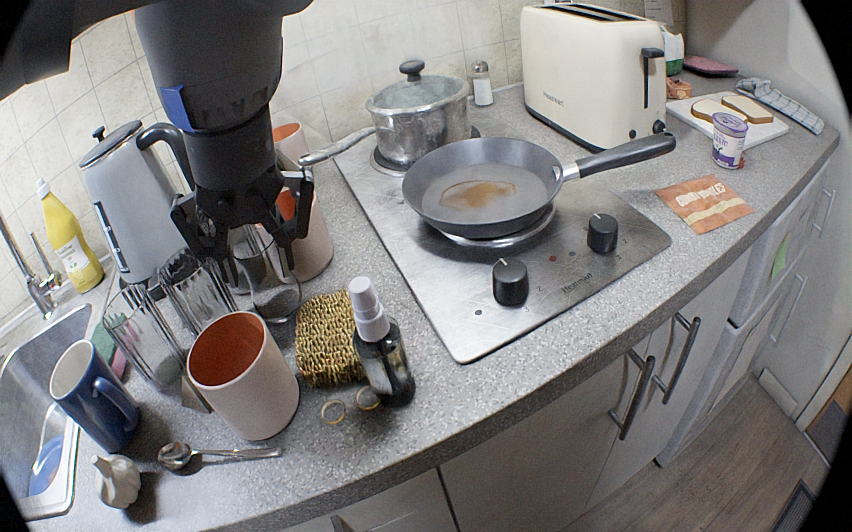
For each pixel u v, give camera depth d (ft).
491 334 1.226
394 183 1.998
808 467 2.458
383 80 2.466
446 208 1.677
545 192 1.636
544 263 1.402
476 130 2.223
